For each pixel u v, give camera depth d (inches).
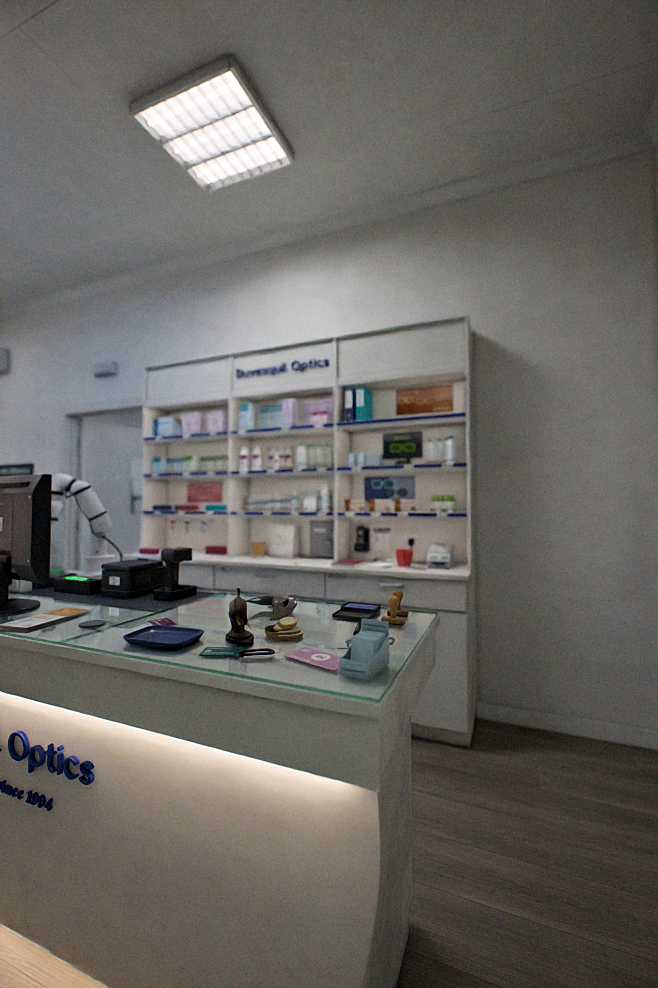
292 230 124.42
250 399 126.13
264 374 117.48
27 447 169.43
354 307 118.37
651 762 84.67
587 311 96.76
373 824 32.52
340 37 73.46
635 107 86.45
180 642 39.62
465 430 105.57
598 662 93.73
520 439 101.19
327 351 110.68
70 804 44.85
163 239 129.38
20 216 119.02
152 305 146.76
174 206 115.06
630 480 92.58
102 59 77.06
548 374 99.37
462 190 107.37
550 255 100.03
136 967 40.79
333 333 120.53
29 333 171.27
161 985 39.60
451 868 60.04
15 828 48.02
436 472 107.92
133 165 101.15
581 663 94.94
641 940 50.11
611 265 95.27
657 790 76.38
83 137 93.43
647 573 90.88
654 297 92.02
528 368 101.03
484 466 104.05
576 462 96.60
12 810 48.31
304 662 36.30
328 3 68.47
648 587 90.73
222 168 99.63
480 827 67.66
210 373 124.74
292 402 114.65
